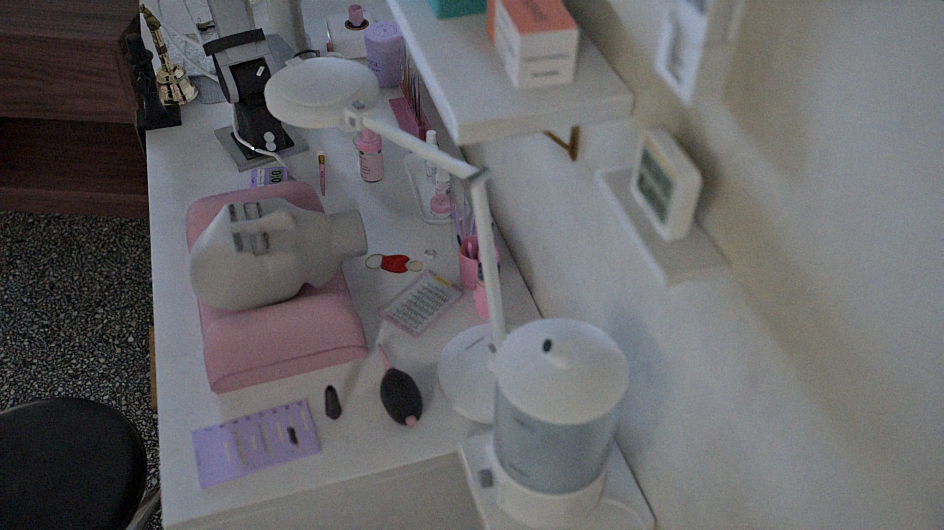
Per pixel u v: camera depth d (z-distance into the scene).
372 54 1.638
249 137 1.481
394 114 1.610
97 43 2.100
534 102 0.793
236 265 1.124
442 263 1.324
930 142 0.468
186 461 1.060
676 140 0.747
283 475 1.048
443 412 1.119
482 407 1.099
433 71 0.830
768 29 0.588
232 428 1.092
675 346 0.831
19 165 2.528
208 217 1.264
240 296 1.153
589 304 1.046
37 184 2.465
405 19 0.905
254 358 1.109
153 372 1.263
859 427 0.577
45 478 1.312
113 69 2.155
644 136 0.713
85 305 2.279
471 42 0.872
